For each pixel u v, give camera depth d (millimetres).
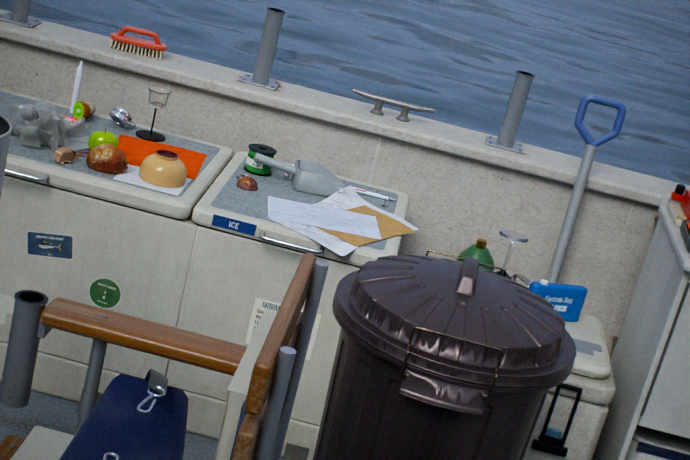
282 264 3176
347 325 2634
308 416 3298
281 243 3108
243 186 3360
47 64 3805
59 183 3173
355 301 2693
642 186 3731
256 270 3189
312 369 3256
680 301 3098
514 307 2670
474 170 3756
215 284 3214
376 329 2594
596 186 3698
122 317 2161
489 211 3789
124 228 3195
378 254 3143
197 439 3335
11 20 3820
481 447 2626
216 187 3330
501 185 3761
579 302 3438
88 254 3228
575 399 3209
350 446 2701
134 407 2089
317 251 3106
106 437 2050
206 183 3352
